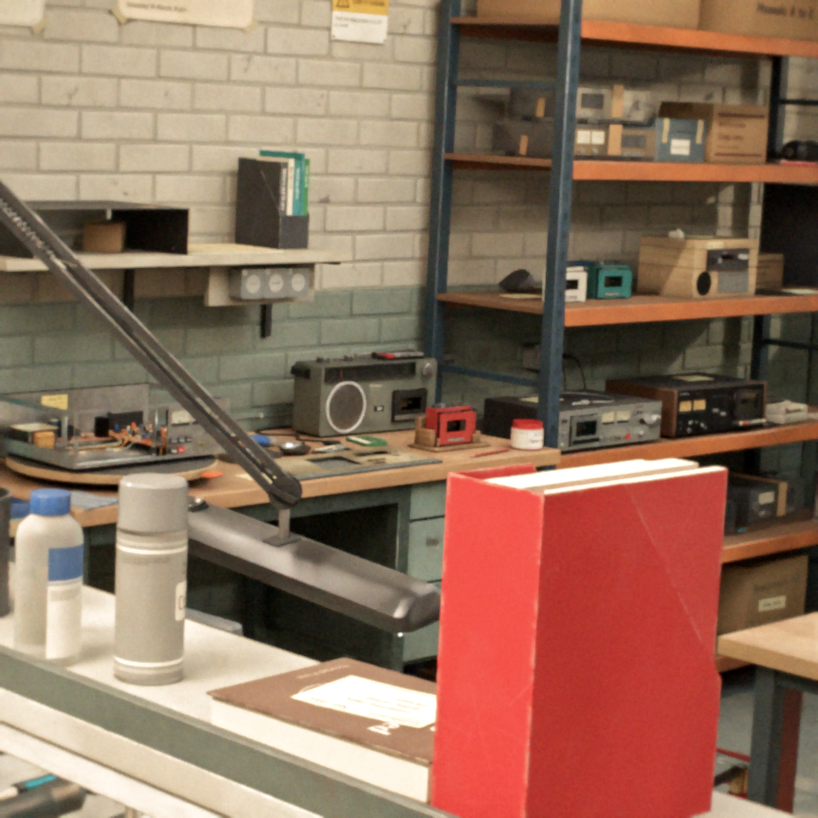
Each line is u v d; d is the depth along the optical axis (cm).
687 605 128.4
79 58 487.3
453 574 123.0
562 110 534.4
